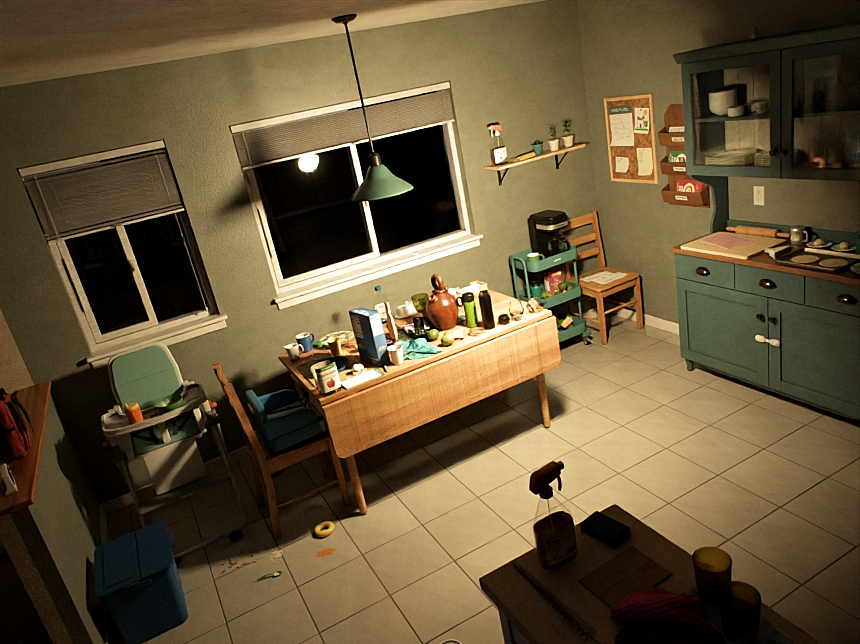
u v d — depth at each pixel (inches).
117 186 142.57
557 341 145.75
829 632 91.63
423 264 180.61
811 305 130.34
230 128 150.19
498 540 121.86
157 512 153.22
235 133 153.50
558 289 191.15
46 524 101.93
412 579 116.62
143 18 84.99
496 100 179.51
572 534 63.40
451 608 108.52
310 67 154.90
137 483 158.35
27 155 133.37
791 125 126.63
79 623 102.63
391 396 129.29
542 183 192.67
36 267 138.51
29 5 65.61
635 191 187.12
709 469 129.73
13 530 95.23
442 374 133.66
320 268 170.56
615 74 179.70
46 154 134.80
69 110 134.91
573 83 189.74
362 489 145.99
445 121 174.48
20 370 141.50
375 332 131.12
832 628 92.12
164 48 119.10
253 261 159.03
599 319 190.36
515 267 186.67
